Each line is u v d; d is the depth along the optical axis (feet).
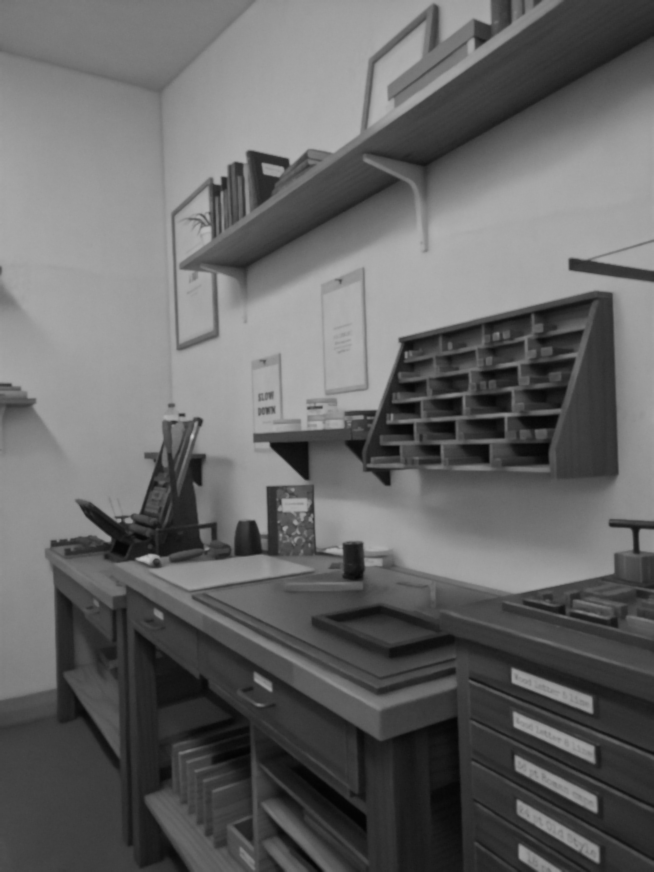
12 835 7.031
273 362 7.959
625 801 2.185
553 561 4.568
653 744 2.095
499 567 4.991
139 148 10.920
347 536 6.734
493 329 4.918
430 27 5.333
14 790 7.944
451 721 3.172
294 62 7.357
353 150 5.207
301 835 4.211
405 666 3.192
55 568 9.572
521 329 4.695
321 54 6.885
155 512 8.652
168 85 10.796
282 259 7.726
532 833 2.521
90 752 8.833
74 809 7.473
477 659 2.736
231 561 6.236
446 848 3.595
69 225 10.335
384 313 6.102
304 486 6.604
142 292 10.898
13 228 9.929
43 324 10.114
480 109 4.631
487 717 2.699
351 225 6.513
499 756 2.650
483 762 2.727
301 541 6.611
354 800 3.549
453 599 4.456
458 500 5.344
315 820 4.260
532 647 2.439
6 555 9.799
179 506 8.263
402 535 5.972
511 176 4.787
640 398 3.992
